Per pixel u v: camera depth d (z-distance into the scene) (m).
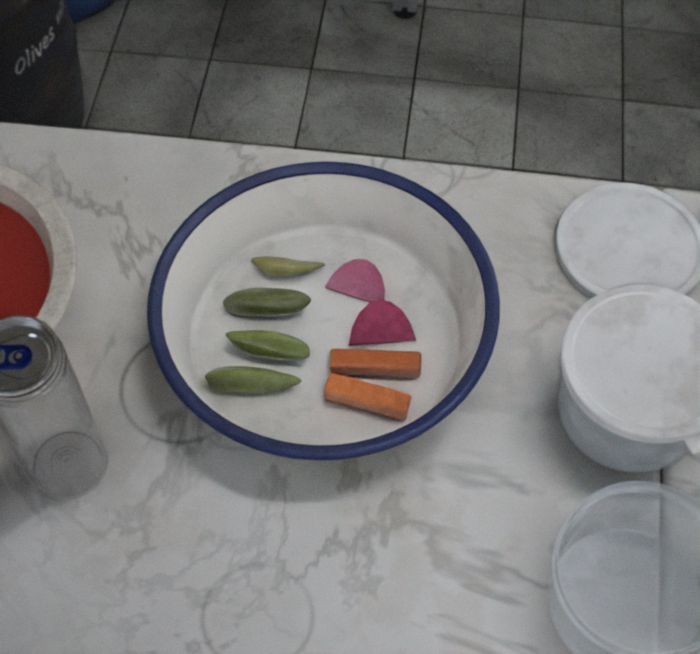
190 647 0.766
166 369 0.807
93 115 2.237
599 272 0.908
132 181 0.967
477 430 0.847
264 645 0.767
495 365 0.875
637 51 2.318
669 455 0.836
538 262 0.923
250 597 0.784
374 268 0.896
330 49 2.321
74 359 0.880
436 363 0.873
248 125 2.221
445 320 0.892
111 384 0.868
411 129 2.213
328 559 0.797
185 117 2.232
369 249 0.926
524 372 0.872
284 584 0.788
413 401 0.856
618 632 0.769
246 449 0.840
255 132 2.211
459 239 0.872
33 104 1.986
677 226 0.931
